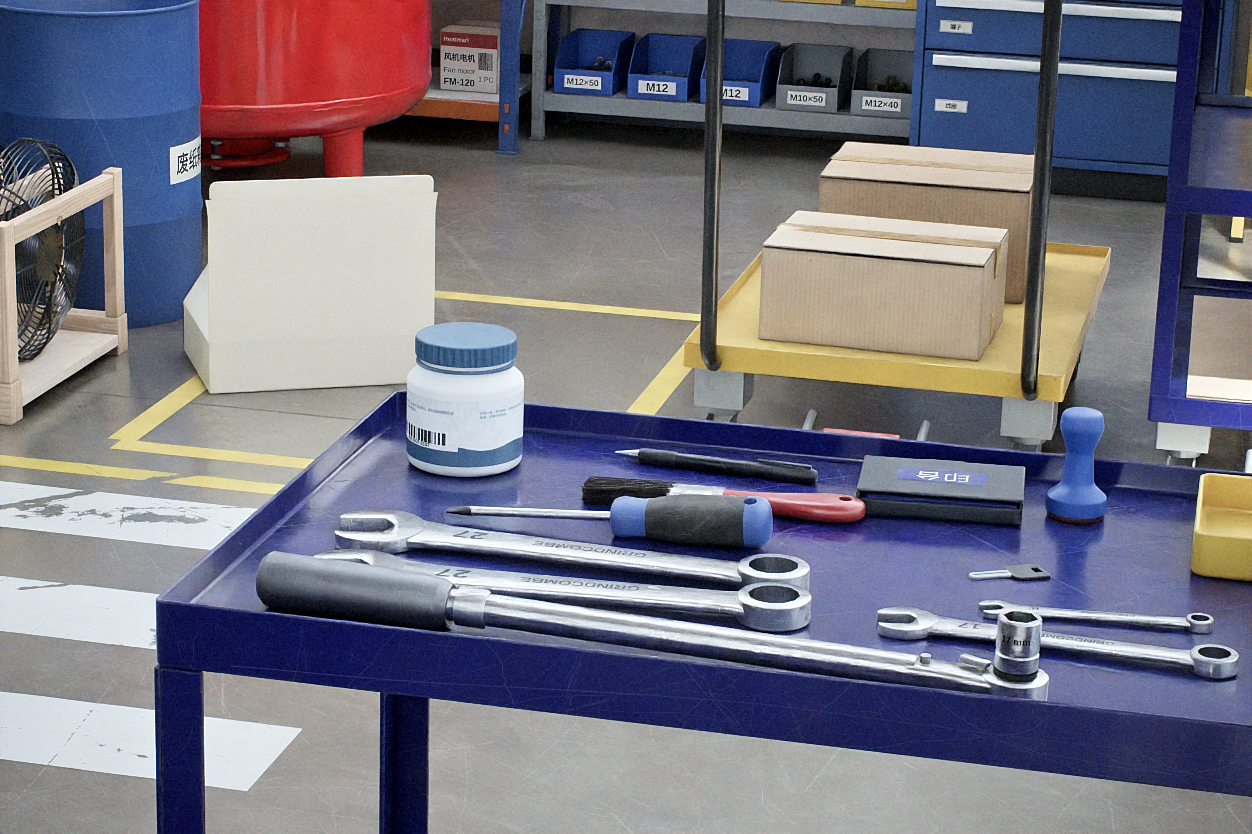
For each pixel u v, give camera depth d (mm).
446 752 3702
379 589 1738
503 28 7114
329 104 6308
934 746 1634
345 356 5216
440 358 2002
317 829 3474
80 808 3510
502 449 2023
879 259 4698
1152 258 6354
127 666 3944
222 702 3835
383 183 5146
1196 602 1829
